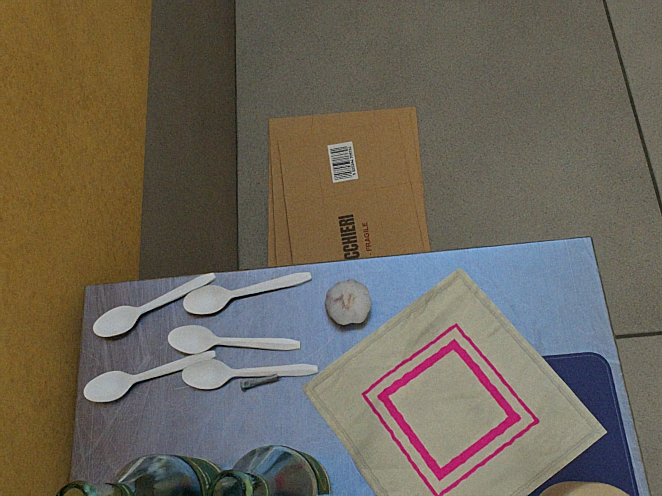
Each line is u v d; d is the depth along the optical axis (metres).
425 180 1.699
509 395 0.659
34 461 0.656
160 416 0.694
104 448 0.688
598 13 1.830
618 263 1.566
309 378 0.692
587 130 1.702
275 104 1.834
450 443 0.648
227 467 0.668
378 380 0.676
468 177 1.690
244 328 0.720
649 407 1.441
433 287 0.712
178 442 0.682
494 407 0.656
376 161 1.707
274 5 1.963
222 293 0.729
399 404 0.664
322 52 1.882
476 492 0.630
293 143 1.754
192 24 1.456
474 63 1.814
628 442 0.636
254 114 1.830
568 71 1.772
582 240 0.715
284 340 0.703
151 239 1.057
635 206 1.613
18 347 0.648
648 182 1.632
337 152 1.729
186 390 0.701
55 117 0.772
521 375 0.665
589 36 1.806
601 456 0.631
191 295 0.727
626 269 1.558
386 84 1.819
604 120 1.707
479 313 0.697
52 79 0.774
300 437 0.671
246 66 1.892
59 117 0.782
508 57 1.809
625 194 1.627
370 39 1.880
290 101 1.833
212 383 0.697
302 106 1.822
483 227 1.635
